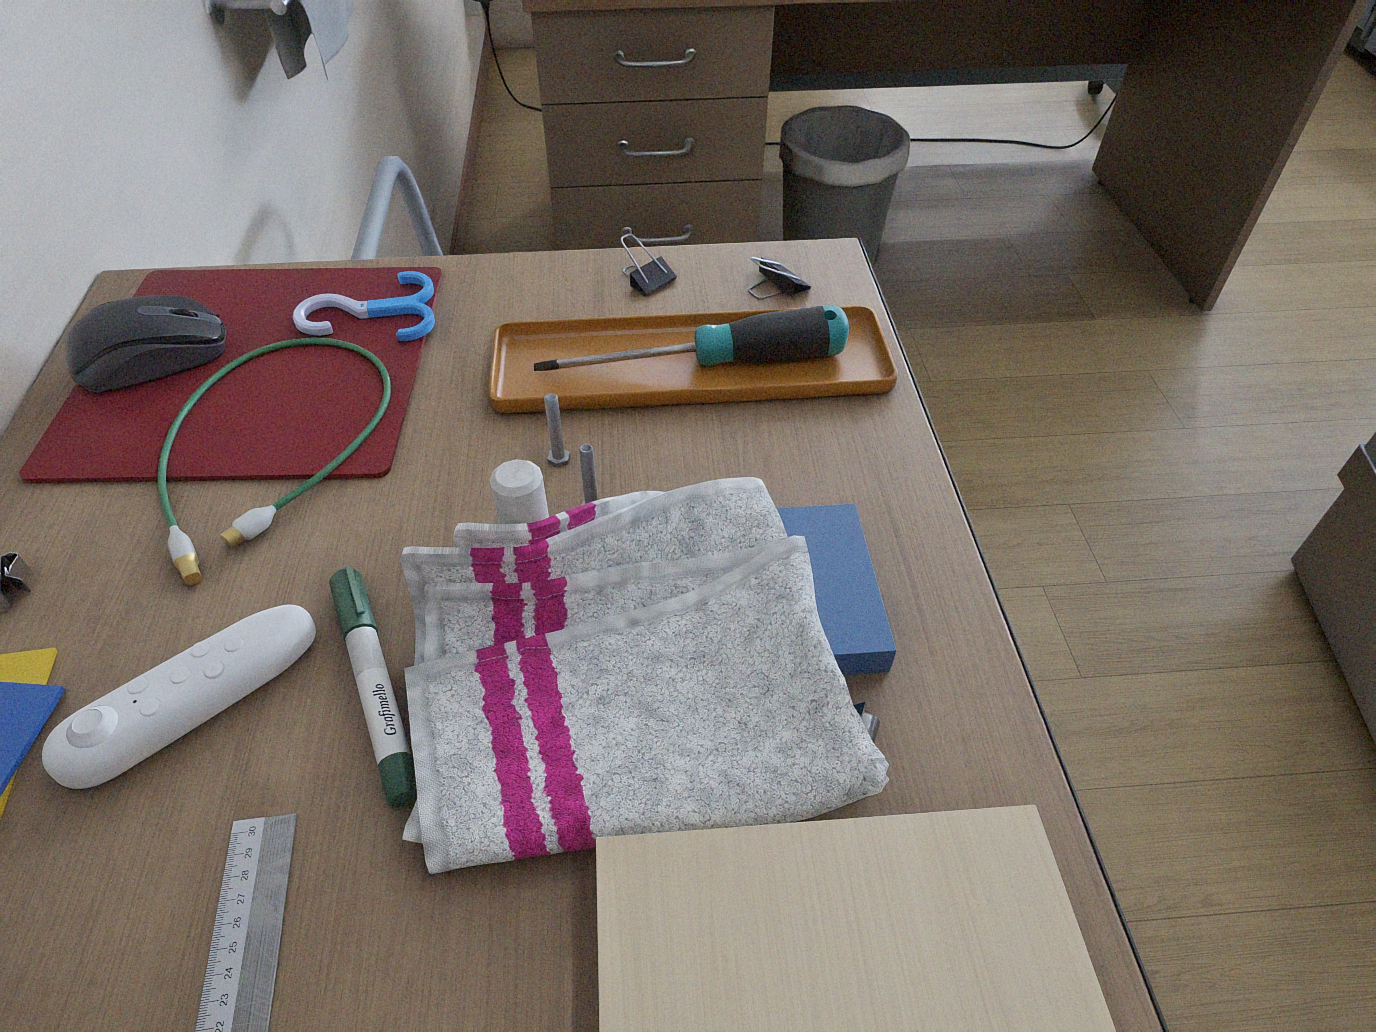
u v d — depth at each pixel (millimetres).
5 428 604
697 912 371
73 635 490
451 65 2444
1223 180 2071
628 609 481
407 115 1872
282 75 1160
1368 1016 1180
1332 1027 1172
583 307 688
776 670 438
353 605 483
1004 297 2238
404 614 499
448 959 381
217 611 501
